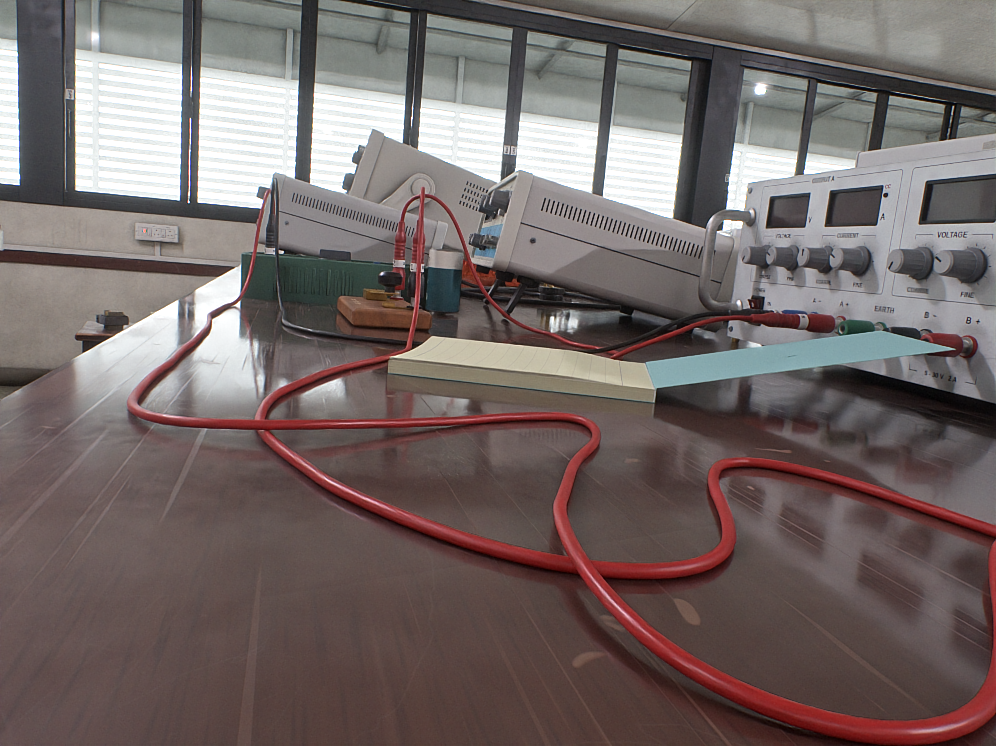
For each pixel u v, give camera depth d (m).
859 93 5.859
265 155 5.323
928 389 0.484
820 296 0.526
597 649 0.123
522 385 0.357
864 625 0.140
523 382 0.356
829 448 0.286
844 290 0.501
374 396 0.308
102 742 0.091
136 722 0.095
